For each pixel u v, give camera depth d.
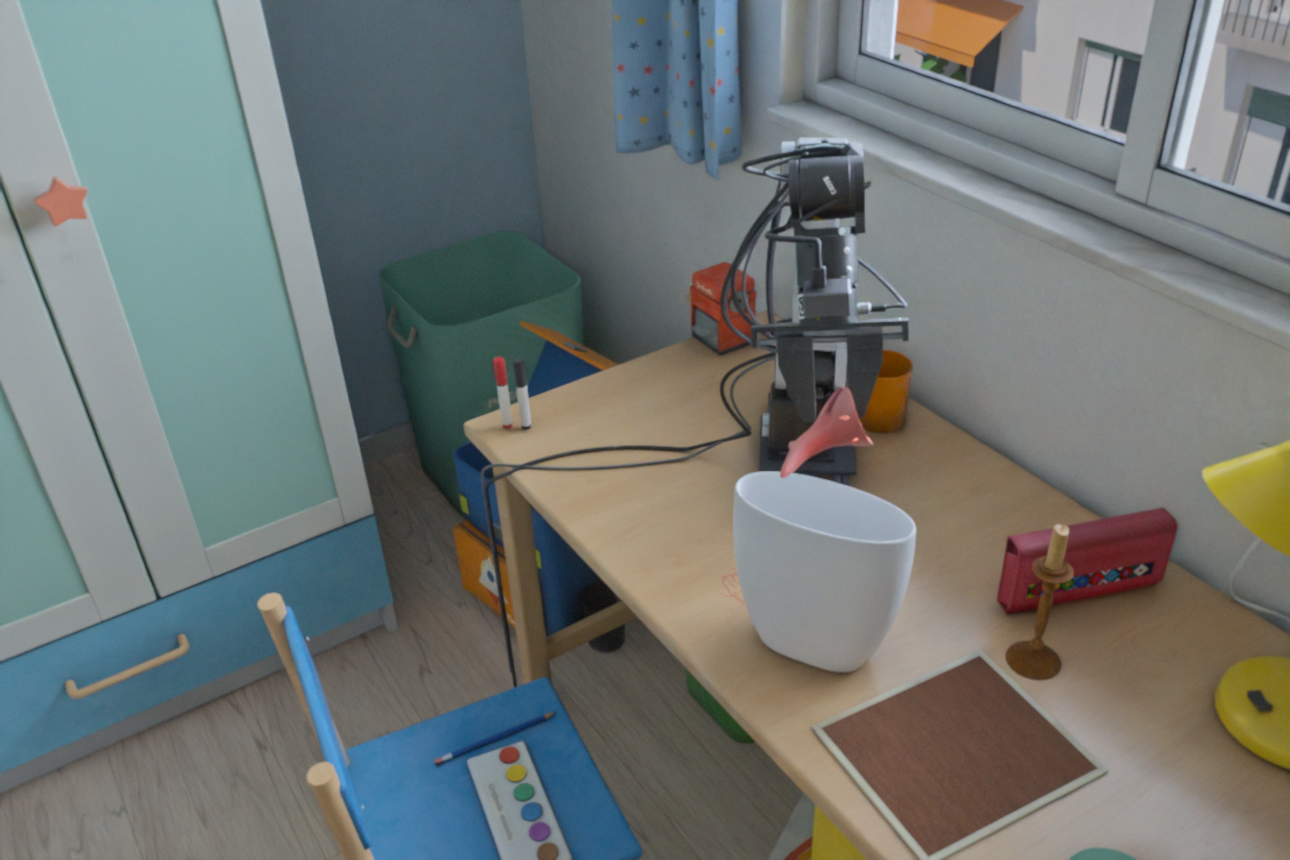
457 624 2.268
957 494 1.534
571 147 2.432
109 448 1.736
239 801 1.943
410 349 2.393
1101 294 1.402
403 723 2.068
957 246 1.579
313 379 1.873
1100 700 1.239
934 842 1.100
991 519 1.490
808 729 1.222
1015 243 1.489
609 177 2.337
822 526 1.284
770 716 1.238
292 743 2.041
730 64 1.769
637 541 1.482
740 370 1.807
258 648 2.070
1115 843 1.096
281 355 1.827
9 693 1.840
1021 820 1.121
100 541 1.799
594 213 2.447
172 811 1.932
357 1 2.215
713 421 1.696
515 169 2.577
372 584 2.147
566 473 1.606
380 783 1.527
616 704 2.085
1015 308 1.528
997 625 1.335
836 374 1.494
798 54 1.773
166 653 1.931
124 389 1.706
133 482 1.783
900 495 1.537
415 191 2.468
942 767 1.170
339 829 1.197
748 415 1.705
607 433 1.681
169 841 1.884
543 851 1.419
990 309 1.567
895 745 1.195
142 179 1.587
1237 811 1.119
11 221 1.518
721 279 1.805
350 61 2.261
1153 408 1.395
